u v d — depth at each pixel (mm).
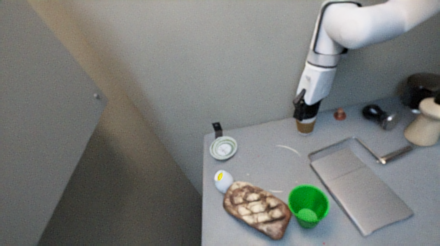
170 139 865
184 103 731
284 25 552
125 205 581
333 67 544
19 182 260
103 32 553
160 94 701
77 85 379
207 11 523
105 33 555
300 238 523
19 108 277
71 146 342
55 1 489
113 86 637
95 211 479
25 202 261
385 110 698
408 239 468
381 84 696
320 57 519
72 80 371
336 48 499
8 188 247
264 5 517
